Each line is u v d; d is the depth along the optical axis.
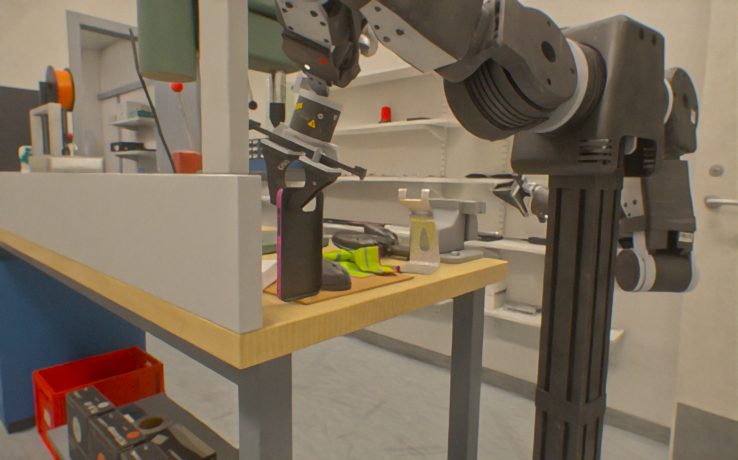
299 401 2.171
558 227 0.551
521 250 2.030
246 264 0.480
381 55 2.748
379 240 0.972
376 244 0.937
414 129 2.624
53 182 0.933
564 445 0.557
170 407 1.731
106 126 5.970
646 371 1.909
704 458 1.608
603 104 0.453
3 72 2.678
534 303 2.217
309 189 0.565
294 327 0.538
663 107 0.516
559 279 0.544
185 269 0.556
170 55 0.832
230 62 0.467
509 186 0.897
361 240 0.936
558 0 2.037
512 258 2.277
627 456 1.784
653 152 0.545
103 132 6.062
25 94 2.284
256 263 0.490
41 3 2.784
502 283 2.278
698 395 1.609
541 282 2.186
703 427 1.604
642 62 0.475
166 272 0.594
